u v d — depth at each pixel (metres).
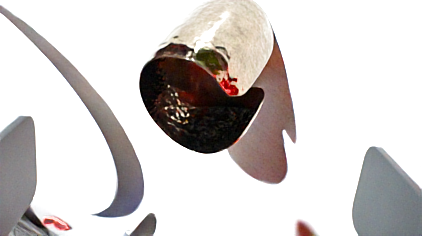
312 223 0.290
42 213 0.568
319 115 0.222
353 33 0.181
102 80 0.293
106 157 0.320
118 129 0.327
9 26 0.259
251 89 0.229
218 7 0.183
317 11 0.182
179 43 0.170
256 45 0.182
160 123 0.207
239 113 0.221
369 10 0.171
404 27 0.169
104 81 0.292
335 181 0.250
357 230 0.104
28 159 0.099
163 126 0.207
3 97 0.364
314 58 0.199
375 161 0.098
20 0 0.275
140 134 0.317
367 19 0.174
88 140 0.319
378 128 0.209
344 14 0.177
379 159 0.096
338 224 0.277
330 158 0.239
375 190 0.096
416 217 0.078
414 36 0.170
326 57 0.196
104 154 0.319
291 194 0.279
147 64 0.178
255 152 0.267
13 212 0.093
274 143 0.253
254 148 0.265
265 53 0.188
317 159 0.245
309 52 0.198
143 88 0.196
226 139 0.206
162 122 0.208
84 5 0.249
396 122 0.202
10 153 0.089
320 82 0.207
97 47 0.271
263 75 0.221
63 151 0.381
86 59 0.285
